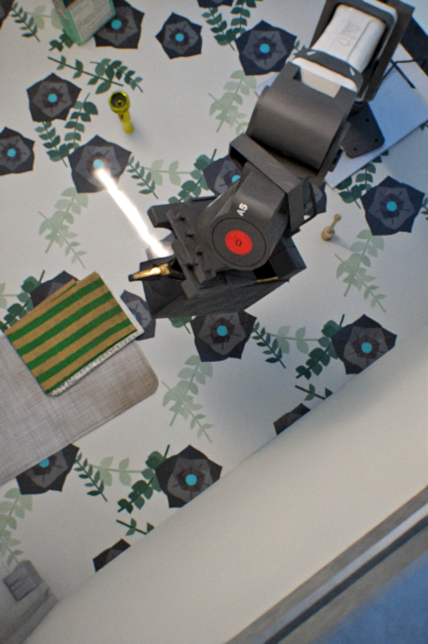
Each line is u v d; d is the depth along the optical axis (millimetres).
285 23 1156
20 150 1127
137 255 1100
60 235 1106
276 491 583
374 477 394
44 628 824
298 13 1159
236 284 685
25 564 1009
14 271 1098
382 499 342
